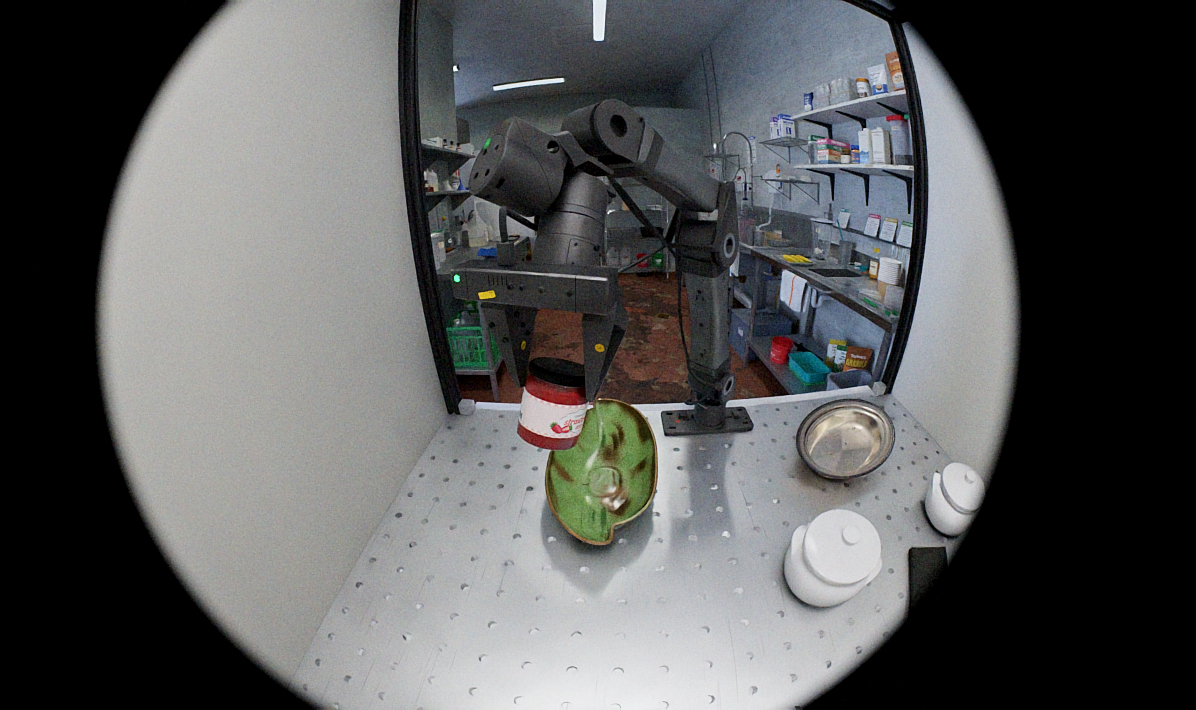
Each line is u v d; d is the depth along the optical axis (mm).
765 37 1976
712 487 497
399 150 541
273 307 299
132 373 114
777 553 338
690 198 401
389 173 520
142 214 118
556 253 291
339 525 356
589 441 611
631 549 402
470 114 6196
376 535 421
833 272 1477
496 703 192
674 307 3728
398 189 553
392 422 531
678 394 2171
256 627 150
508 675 230
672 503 472
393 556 388
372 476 455
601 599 331
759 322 2397
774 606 262
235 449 224
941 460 339
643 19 2741
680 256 499
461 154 2639
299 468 312
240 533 195
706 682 192
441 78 2613
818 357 1859
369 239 482
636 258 5126
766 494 446
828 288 1254
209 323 210
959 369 346
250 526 213
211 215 202
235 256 241
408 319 604
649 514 459
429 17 2140
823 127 1684
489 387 2441
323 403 374
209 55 129
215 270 216
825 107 1305
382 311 523
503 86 4963
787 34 1647
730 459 540
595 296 224
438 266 2163
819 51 1380
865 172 1299
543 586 356
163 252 150
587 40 3396
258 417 264
